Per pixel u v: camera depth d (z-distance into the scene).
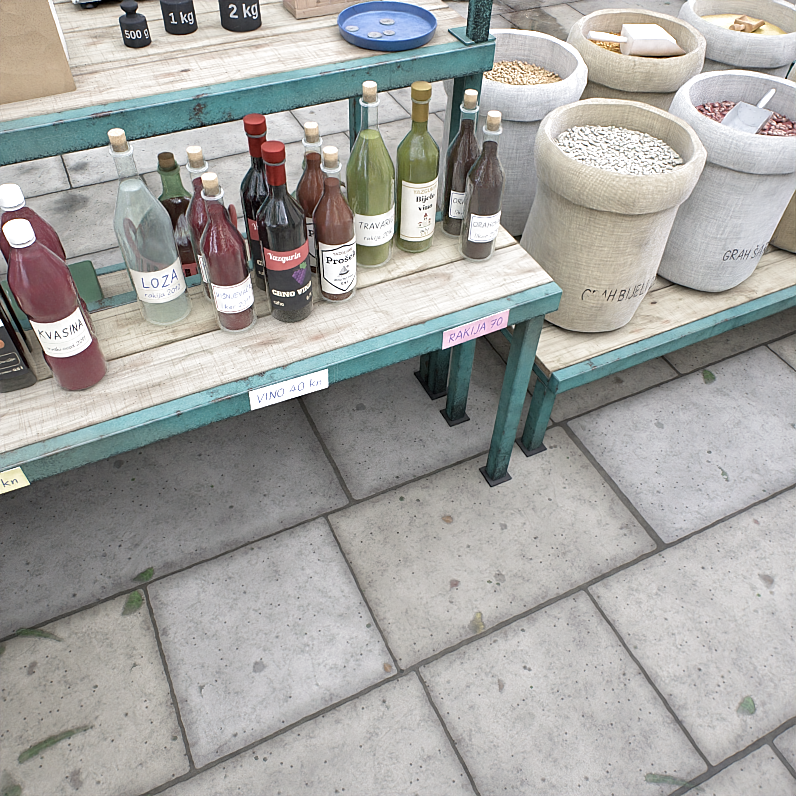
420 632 1.469
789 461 1.793
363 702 1.373
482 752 1.319
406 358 1.190
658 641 1.470
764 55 1.796
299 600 1.509
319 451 1.774
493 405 1.891
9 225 0.887
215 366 1.107
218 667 1.410
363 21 1.233
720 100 1.675
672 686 1.409
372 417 1.852
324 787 1.273
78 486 1.685
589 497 1.704
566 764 1.309
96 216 2.411
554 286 1.259
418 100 1.114
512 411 1.527
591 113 1.529
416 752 1.316
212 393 1.069
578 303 1.548
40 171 2.587
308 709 1.361
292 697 1.375
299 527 1.627
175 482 1.700
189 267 1.475
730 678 1.423
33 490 1.674
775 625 1.501
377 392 1.911
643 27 1.798
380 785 1.277
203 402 1.056
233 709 1.357
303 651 1.436
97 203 2.463
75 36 1.171
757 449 1.816
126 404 1.050
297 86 1.101
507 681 1.407
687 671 1.430
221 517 1.639
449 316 1.199
